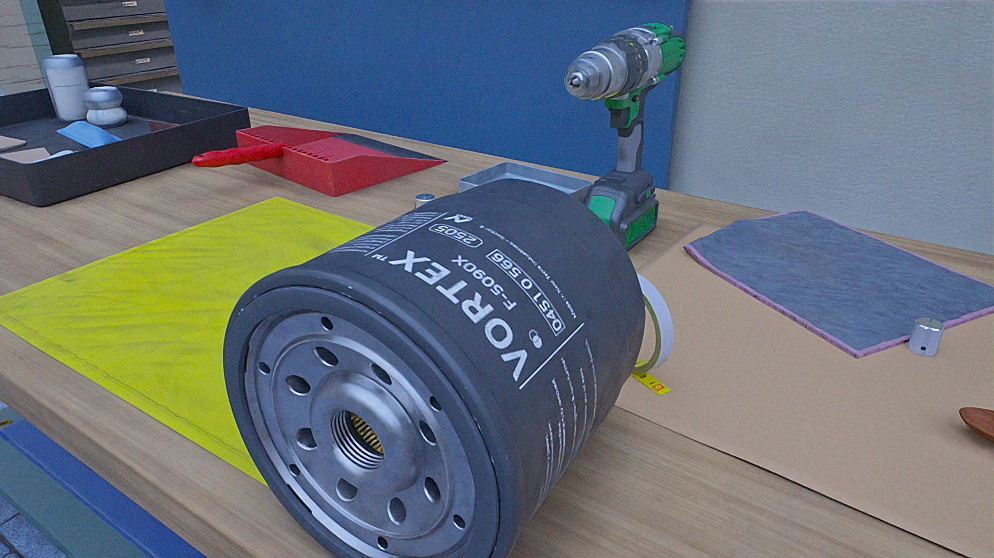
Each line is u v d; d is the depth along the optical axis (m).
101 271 0.709
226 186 0.948
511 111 1.186
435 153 1.085
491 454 0.282
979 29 0.814
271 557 0.385
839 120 0.938
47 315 0.628
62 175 0.884
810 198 1.000
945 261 0.724
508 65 1.154
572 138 1.138
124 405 0.509
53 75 1.200
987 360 0.557
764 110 0.989
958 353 0.566
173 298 0.656
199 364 0.556
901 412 0.497
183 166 1.030
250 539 0.396
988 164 0.861
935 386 0.524
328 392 0.330
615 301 0.386
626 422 0.489
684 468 0.447
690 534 0.398
